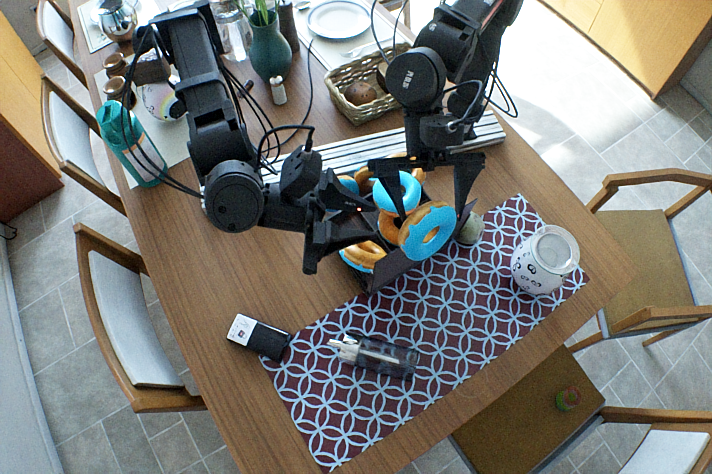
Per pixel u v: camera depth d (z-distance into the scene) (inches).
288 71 42.55
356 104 40.69
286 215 19.58
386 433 29.11
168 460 53.42
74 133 42.16
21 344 58.29
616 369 59.76
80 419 55.00
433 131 18.30
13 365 53.95
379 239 32.26
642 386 58.43
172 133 40.66
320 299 33.46
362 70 42.87
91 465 52.18
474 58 30.26
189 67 19.41
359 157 38.04
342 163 37.67
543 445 39.00
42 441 51.14
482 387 30.60
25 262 65.95
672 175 43.81
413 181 30.96
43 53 91.92
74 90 84.81
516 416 40.36
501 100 83.19
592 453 54.36
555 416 40.26
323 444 28.70
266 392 30.24
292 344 31.81
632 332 44.85
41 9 47.48
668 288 46.45
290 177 17.50
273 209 19.35
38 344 59.64
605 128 81.11
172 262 34.60
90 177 38.96
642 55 81.09
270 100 42.59
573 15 92.00
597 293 33.89
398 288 33.90
